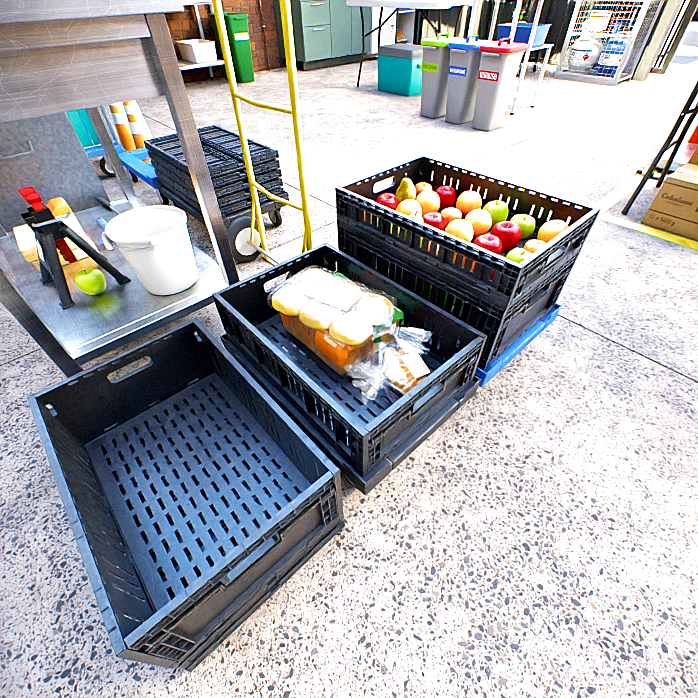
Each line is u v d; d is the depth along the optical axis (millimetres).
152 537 767
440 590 774
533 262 779
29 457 1007
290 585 785
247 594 677
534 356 1239
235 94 1219
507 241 959
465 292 894
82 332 1031
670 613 739
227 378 980
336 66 5257
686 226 1743
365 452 700
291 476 855
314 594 772
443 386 808
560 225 944
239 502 815
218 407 997
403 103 3689
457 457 985
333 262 1131
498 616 741
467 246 813
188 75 4579
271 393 947
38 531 871
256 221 1591
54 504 915
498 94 2800
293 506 611
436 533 853
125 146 2720
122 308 1103
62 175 1535
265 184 1681
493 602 757
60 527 876
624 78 4137
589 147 2684
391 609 752
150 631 507
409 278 1017
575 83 4204
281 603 762
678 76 4378
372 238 1032
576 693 660
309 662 696
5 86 668
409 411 750
